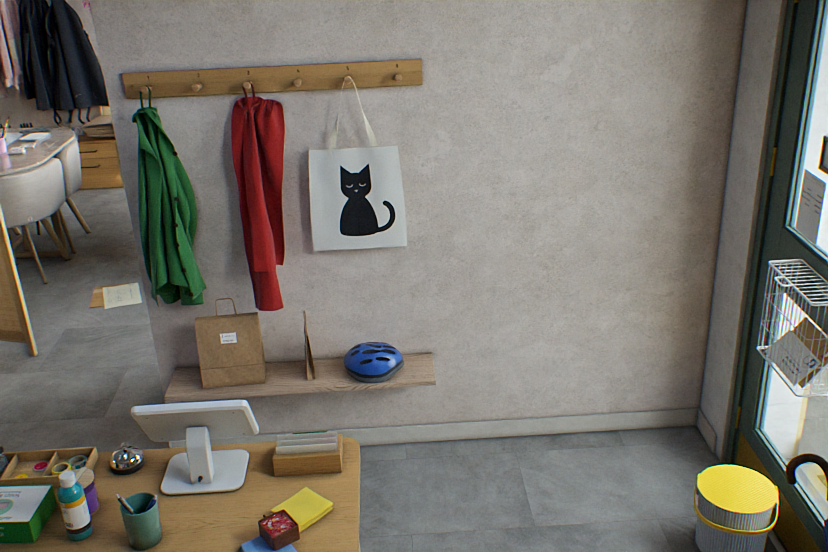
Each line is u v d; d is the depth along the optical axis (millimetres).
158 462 2221
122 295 5267
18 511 1977
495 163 3308
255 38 3073
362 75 3125
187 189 3241
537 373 3704
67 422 4055
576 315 3597
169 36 3056
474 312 3568
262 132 3155
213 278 3446
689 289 3574
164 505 2067
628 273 3529
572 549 3176
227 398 3678
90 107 7247
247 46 3083
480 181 3335
